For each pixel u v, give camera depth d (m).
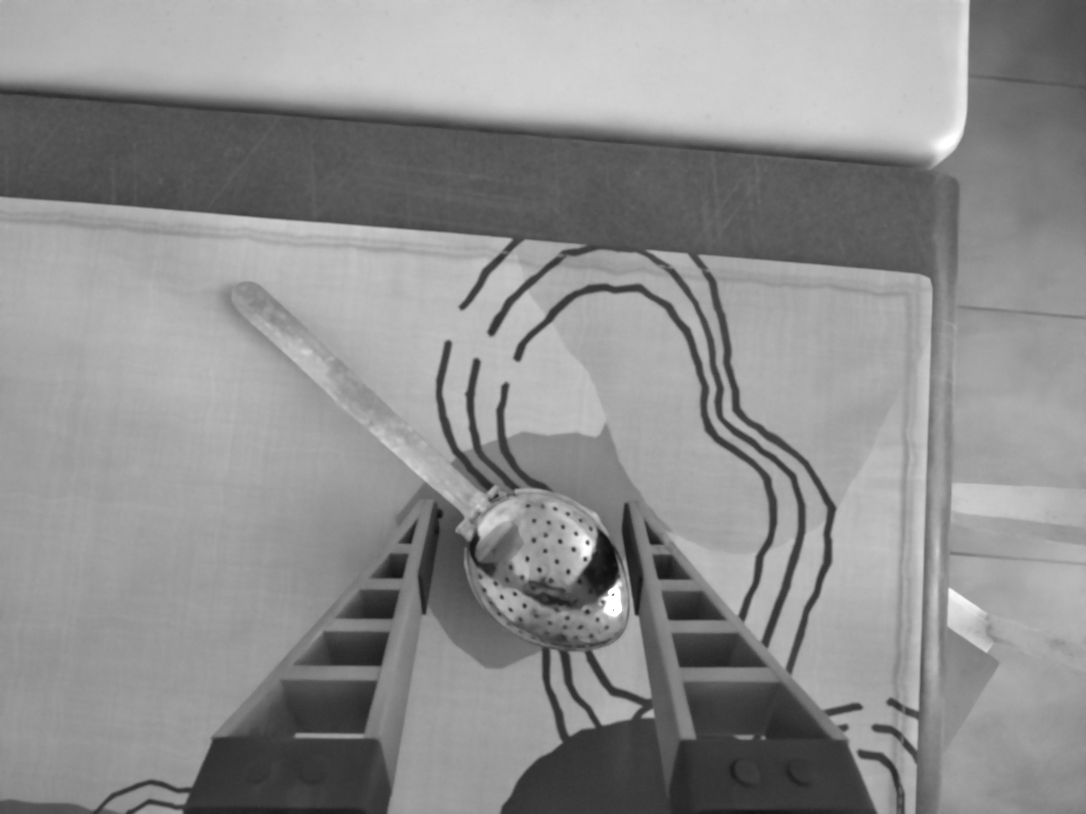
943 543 0.192
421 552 0.160
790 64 0.201
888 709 0.184
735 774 0.109
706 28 0.202
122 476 0.189
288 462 0.189
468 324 0.193
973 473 1.069
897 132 0.200
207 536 0.187
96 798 0.181
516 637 0.185
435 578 0.187
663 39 0.202
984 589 1.054
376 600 0.150
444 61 0.201
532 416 0.191
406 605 0.144
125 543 0.187
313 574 0.187
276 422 0.190
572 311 0.193
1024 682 1.042
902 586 0.187
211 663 0.184
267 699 0.124
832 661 0.185
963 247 1.101
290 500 0.188
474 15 0.202
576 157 0.199
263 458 0.189
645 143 0.206
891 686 0.185
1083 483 1.069
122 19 0.202
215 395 0.191
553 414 0.191
